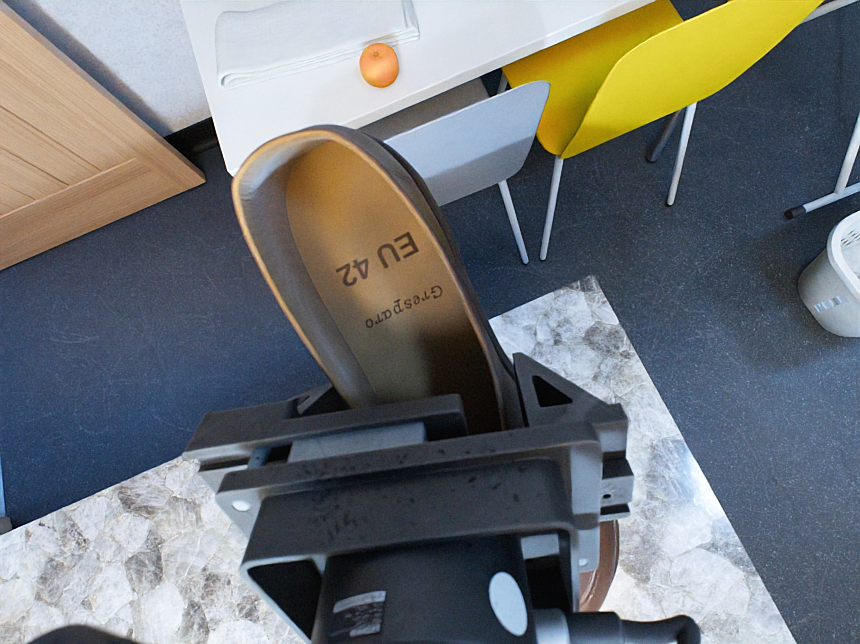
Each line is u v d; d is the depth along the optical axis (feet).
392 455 0.391
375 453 0.396
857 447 3.786
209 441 0.449
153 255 5.164
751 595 1.442
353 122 2.377
